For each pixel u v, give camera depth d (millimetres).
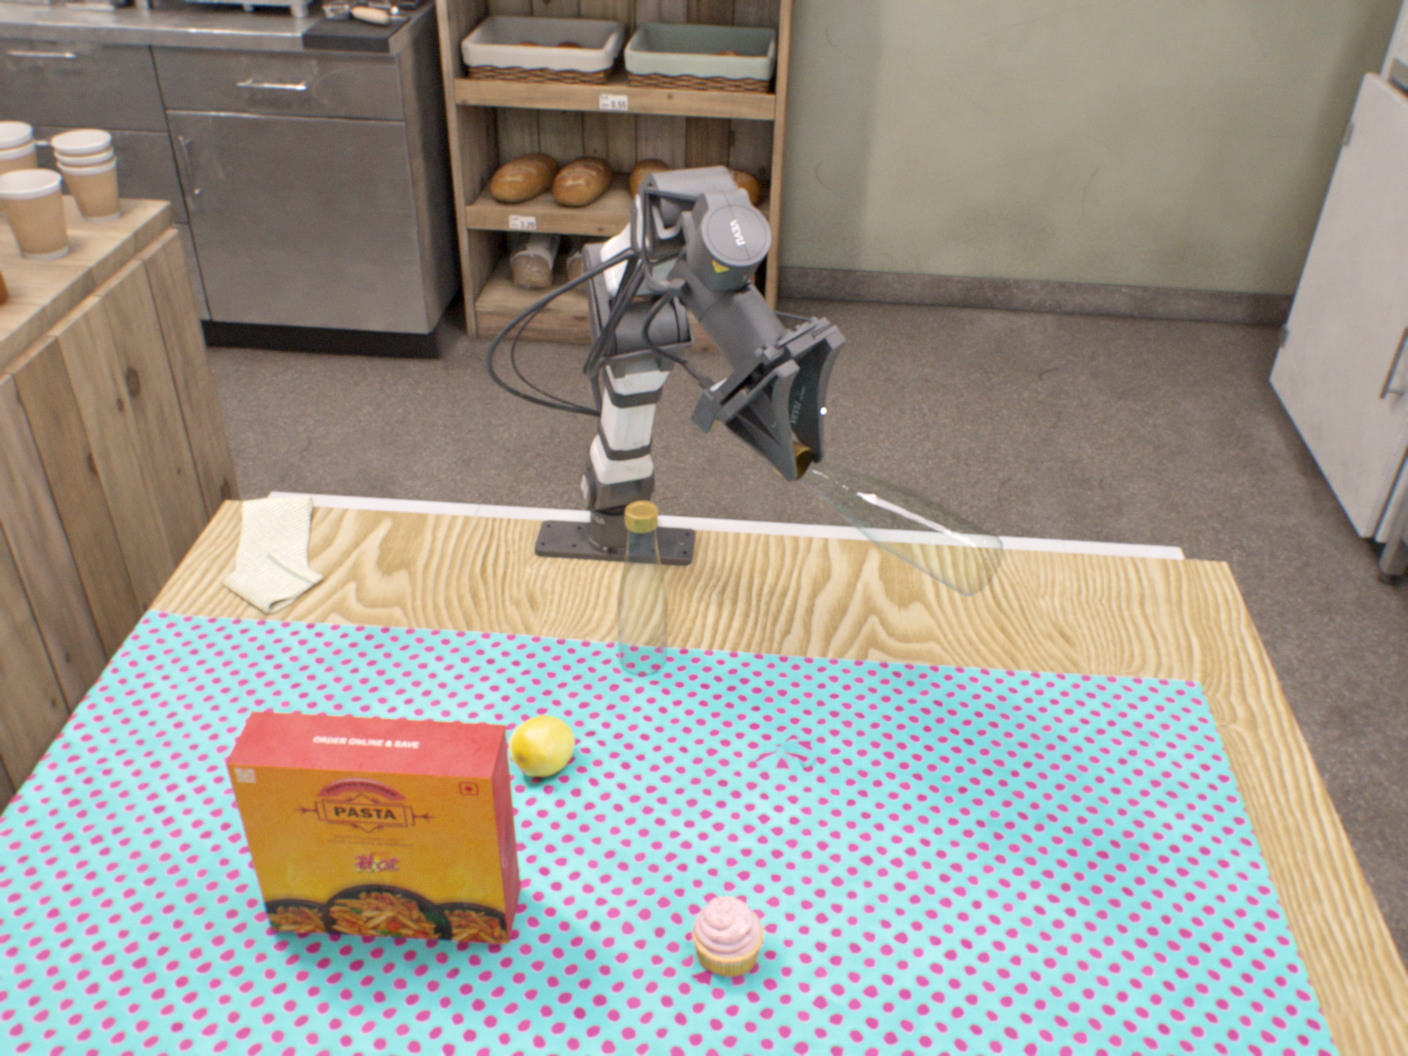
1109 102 3527
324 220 3235
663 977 1095
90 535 1866
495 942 1122
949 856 1218
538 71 3248
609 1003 1077
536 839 1223
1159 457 3199
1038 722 1374
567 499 2977
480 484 3021
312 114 3080
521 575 1569
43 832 1215
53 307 1766
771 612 1521
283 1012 1063
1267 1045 1060
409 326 3389
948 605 1541
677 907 1156
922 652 1467
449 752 1025
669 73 3210
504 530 1648
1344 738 2377
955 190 3706
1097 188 3667
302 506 1654
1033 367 3587
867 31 3474
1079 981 1106
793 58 3532
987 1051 1049
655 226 1073
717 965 1084
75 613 1842
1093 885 1193
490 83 3222
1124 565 1617
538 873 1186
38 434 1719
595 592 1545
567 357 3569
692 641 1473
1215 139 3560
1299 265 3747
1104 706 1398
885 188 3720
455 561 1590
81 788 1262
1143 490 3070
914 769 1312
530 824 1238
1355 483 2832
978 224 3759
